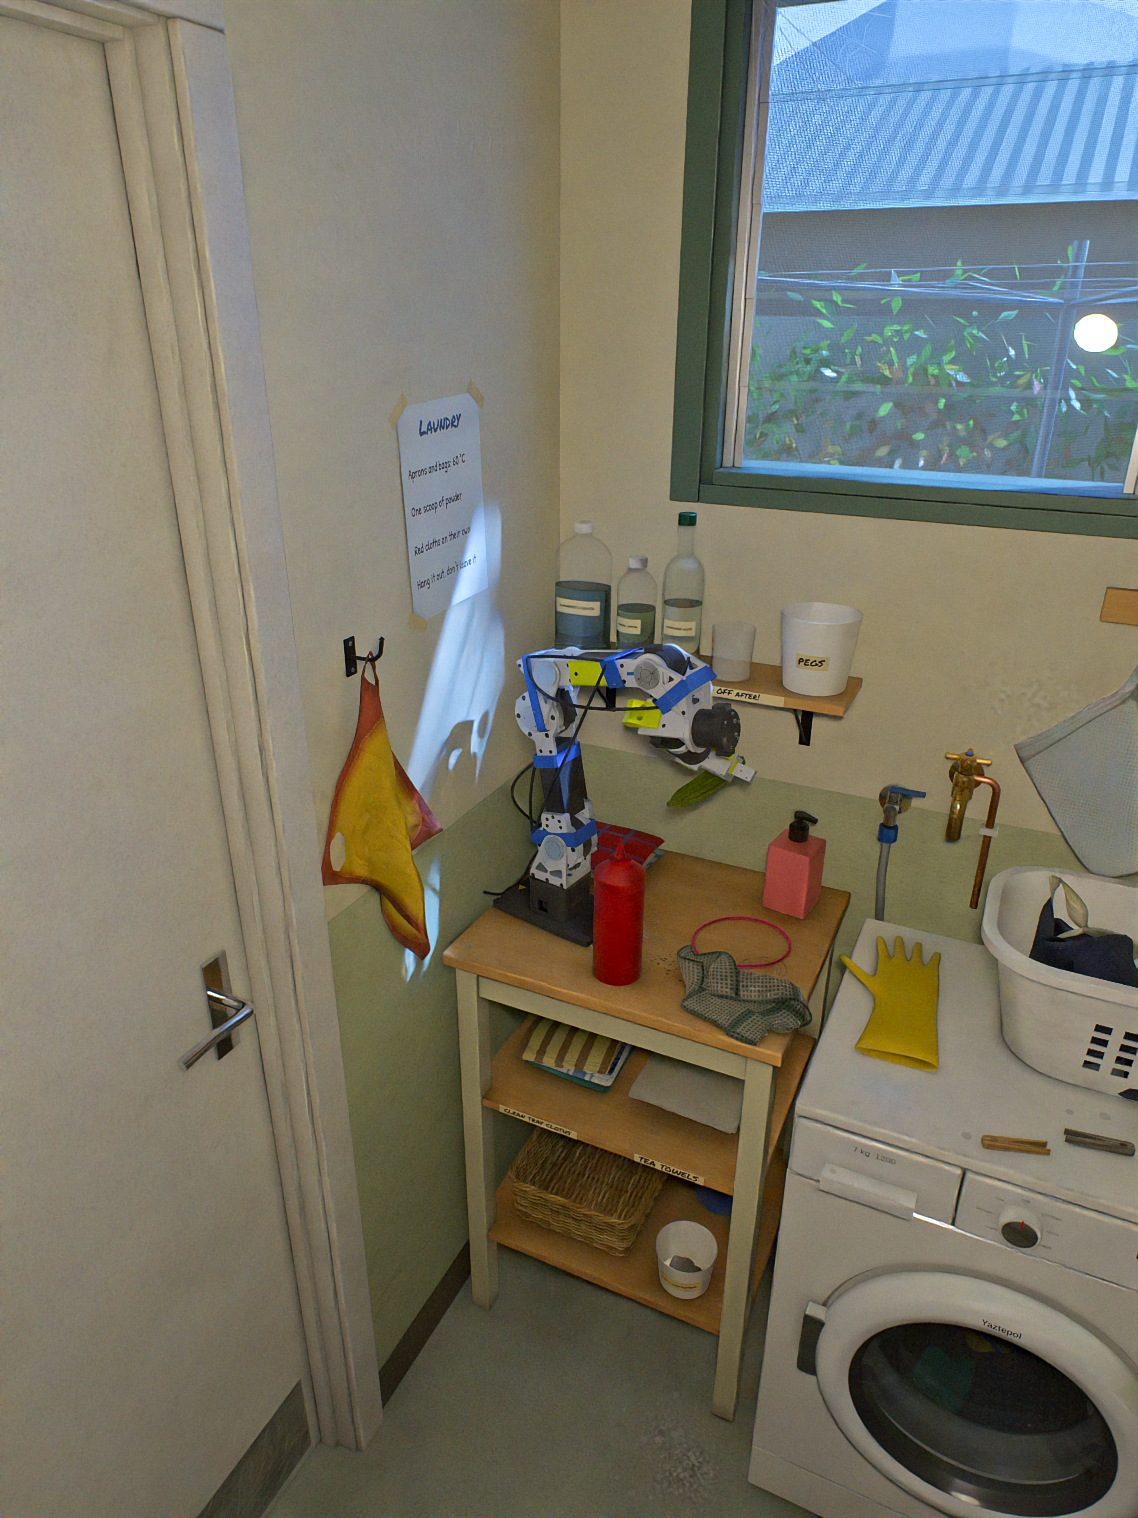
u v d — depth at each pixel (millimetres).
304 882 1279
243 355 1024
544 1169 2019
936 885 1743
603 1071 1728
